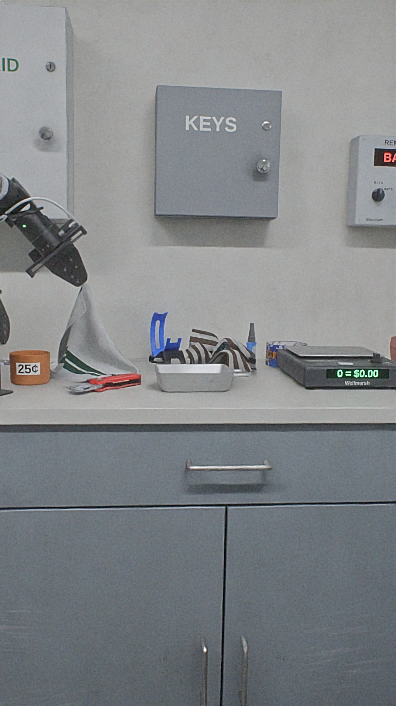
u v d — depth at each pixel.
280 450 1.178
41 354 1.369
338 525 1.208
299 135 1.668
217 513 1.183
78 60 1.594
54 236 1.337
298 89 1.652
